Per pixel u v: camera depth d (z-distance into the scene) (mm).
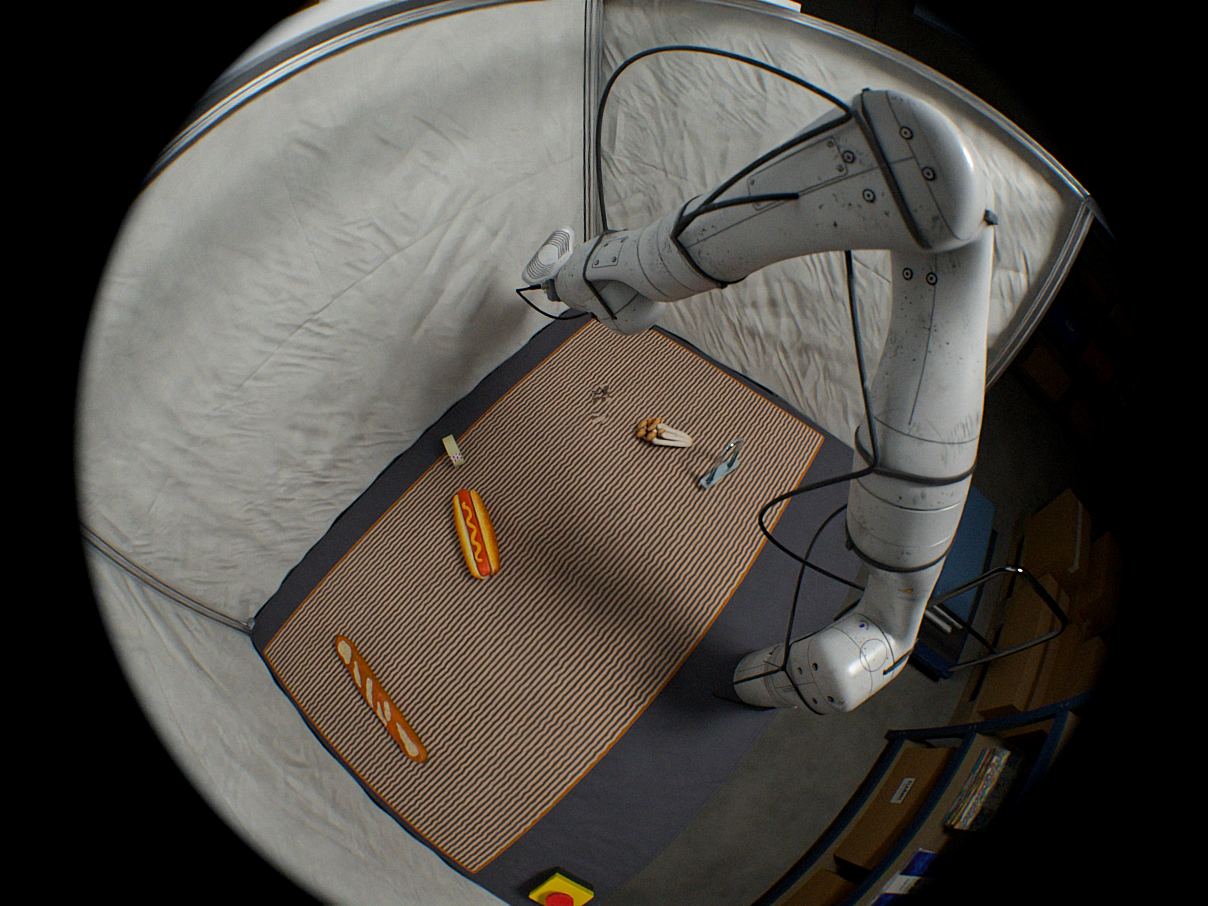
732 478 798
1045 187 248
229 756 256
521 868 445
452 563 704
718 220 258
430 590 679
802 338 755
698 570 713
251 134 243
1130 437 1569
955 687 1305
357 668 578
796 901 747
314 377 543
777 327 775
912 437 230
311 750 468
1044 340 1882
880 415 252
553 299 603
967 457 218
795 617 673
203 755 204
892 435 241
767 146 526
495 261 720
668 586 699
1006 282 402
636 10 433
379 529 726
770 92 451
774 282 707
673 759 560
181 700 245
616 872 450
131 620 235
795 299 706
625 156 696
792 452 829
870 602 375
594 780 540
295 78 235
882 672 334
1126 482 1735
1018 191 293
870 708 1313
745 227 241
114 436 242
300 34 69
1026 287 378
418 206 524
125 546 287
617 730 583
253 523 545
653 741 575
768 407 879
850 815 986
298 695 554
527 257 787
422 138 452
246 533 538
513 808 506
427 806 489
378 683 577
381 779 502
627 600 679
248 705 406
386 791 492
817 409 840
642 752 566
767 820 1112
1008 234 352
